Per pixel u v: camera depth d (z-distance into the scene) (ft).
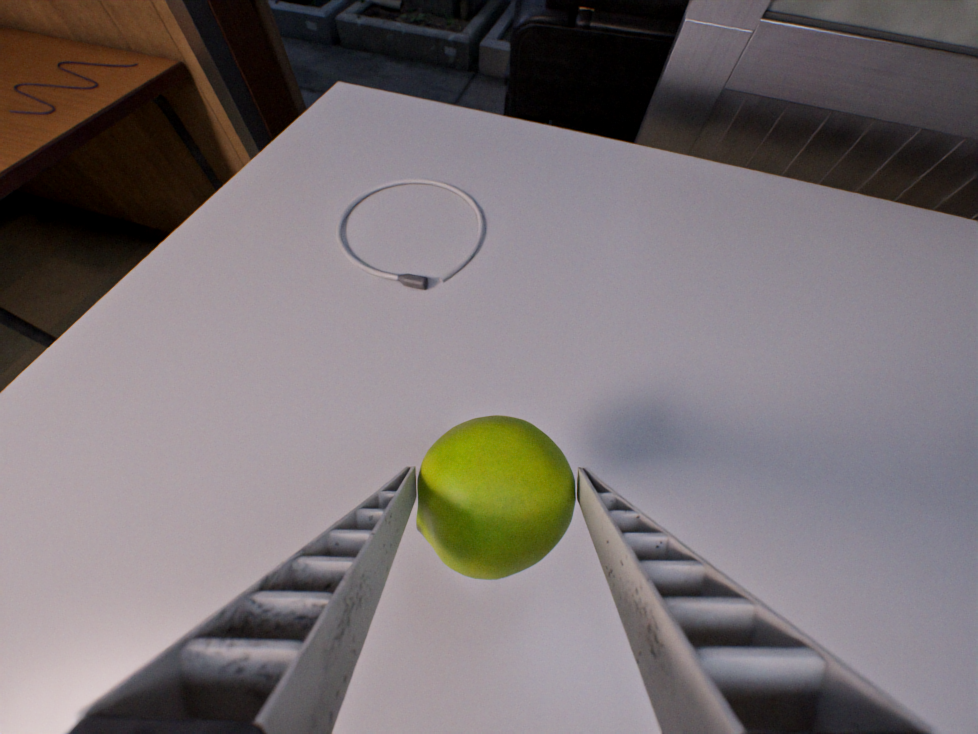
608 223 1.403
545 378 1.057
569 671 0.730
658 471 0.938
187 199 3.926
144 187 3.971
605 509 0.396
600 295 1.222
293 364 1.043
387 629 0.750
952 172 1.741
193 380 1.005
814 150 1.829
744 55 1.597
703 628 0.263
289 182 1.441
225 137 3.050
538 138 1.672
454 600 0.781
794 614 0.794
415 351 1.083
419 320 1.139
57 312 4.230
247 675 0.228
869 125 1.691
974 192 1.771
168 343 1.059
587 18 3.006
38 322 4.152
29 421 0.928
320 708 0.238
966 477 0.964
